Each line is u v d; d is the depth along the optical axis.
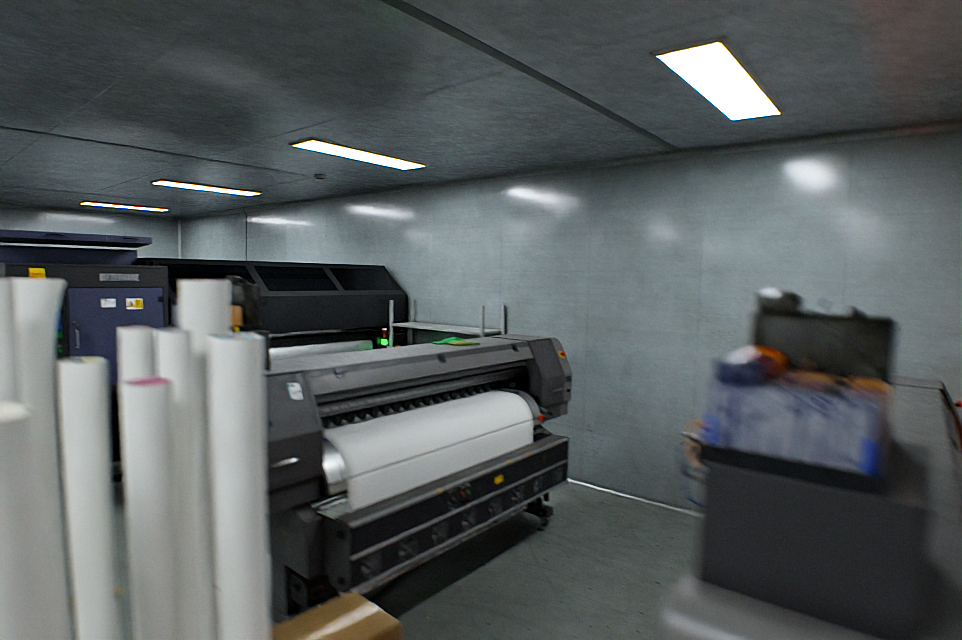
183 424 1.327
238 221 8.799
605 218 4.737
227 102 3.243
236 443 1.205
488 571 3.458
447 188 5.884
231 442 1.203
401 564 2.713
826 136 3.634
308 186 6.380
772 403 0.755
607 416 4.810
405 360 3.126
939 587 0.791
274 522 2.677
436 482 3.000
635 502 4.587
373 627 1.867
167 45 2.406
